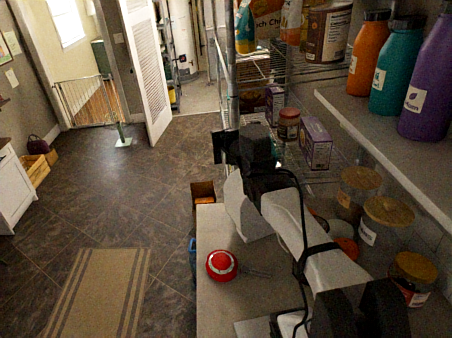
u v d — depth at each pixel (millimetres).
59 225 2450
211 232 965
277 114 1301
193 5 4905
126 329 1589
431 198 385
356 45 628
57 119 4146
